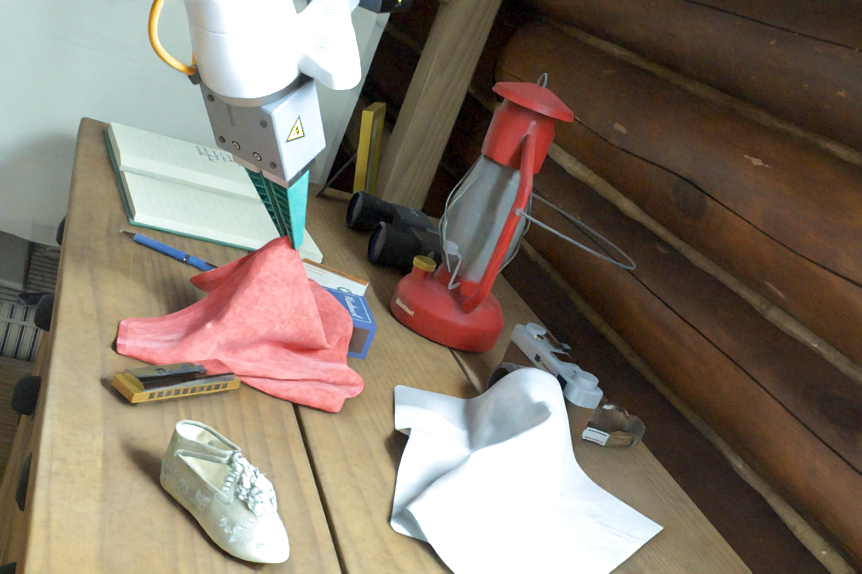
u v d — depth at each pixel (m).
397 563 0.686
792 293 0.967
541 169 1.503
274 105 0.717
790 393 0.929
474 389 1.027
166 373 0.766
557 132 1.488
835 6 1.008
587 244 1.298
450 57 1.623
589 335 1.310
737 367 0.993
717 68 1.162
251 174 0.816
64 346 0.790
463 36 1.615
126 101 2.519
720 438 1.059
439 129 1.666
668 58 1.283
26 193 2.174
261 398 0.831
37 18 2.414
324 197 1.472
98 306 0.876
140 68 2.533
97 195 1.129
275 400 0.837
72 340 0.804
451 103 1.654
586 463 0.951
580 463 0.946
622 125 1.288
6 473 1.499
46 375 0.749
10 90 2.458
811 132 1.046
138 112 2.539
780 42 1.037
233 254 1.116
